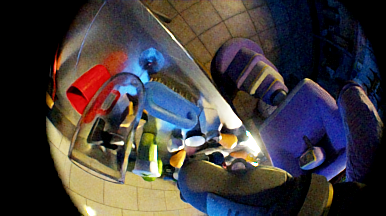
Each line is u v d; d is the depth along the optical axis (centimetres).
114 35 10.4
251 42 82.5
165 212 38.1
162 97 20.6
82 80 7.3
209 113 29.6
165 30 14.3
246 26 82.9
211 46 93.8
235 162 49.7
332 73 107.5
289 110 38.9
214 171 6.2
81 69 9.5
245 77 76.1
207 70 110.2
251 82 71.0
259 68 65.7
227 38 90.5
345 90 7.5
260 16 74.6
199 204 5.8
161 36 14.9
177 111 24.4
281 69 131.2
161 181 53.5
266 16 74.4
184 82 23.4
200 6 61.8
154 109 16.7
